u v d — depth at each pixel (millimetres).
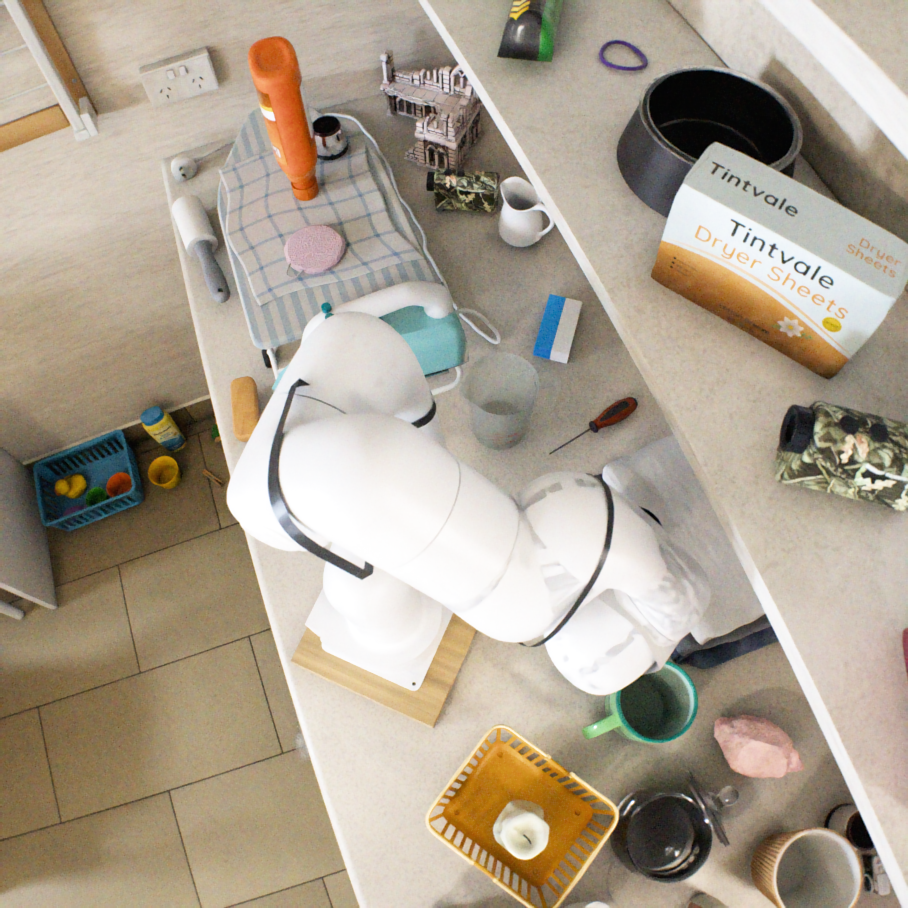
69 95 992
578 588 424
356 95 1267
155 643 1758
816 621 446
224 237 1044
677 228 496
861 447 419
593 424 970
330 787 807
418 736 831
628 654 474
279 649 878
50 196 1192
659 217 583
